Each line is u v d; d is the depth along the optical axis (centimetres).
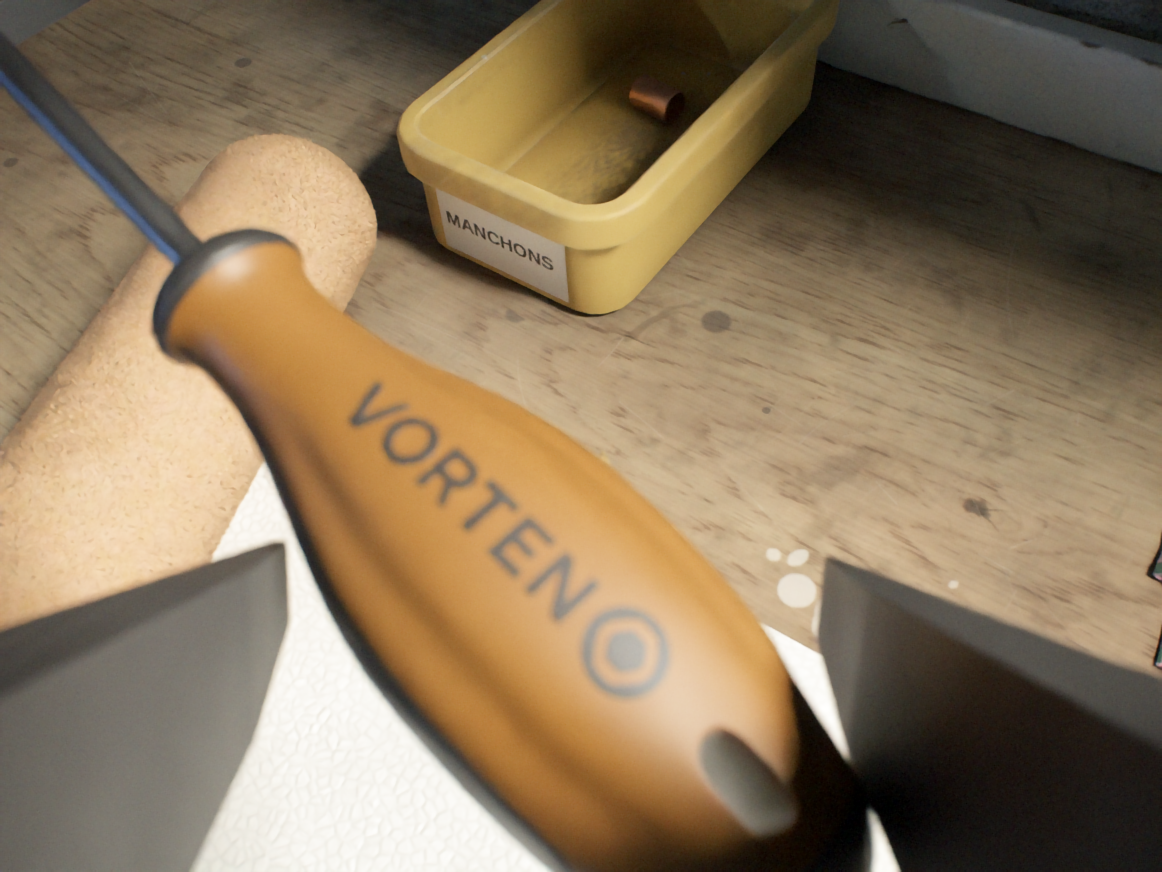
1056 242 42.9
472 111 43.4
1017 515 35.0
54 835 6.8
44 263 45.2
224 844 29.4
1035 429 37.1
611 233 37.0
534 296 42.5
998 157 46.3
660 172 37.6
